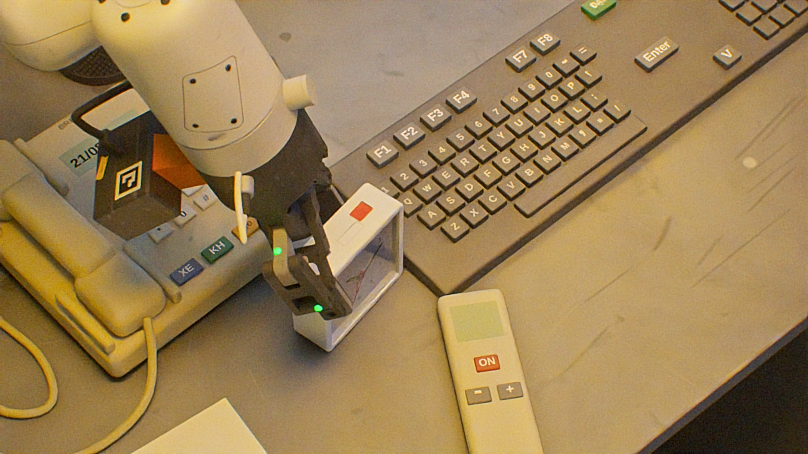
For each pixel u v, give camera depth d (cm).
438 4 133.0
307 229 101.5
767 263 117.8
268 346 113.1
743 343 113.7
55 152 118.9
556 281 116.6
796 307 115.5
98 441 108.4
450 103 123.2
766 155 123.9
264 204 97.5
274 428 109.2
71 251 109.6
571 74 126.1
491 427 107.5
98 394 110.6
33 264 112.9
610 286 116.4
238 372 111.8
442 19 132.0
